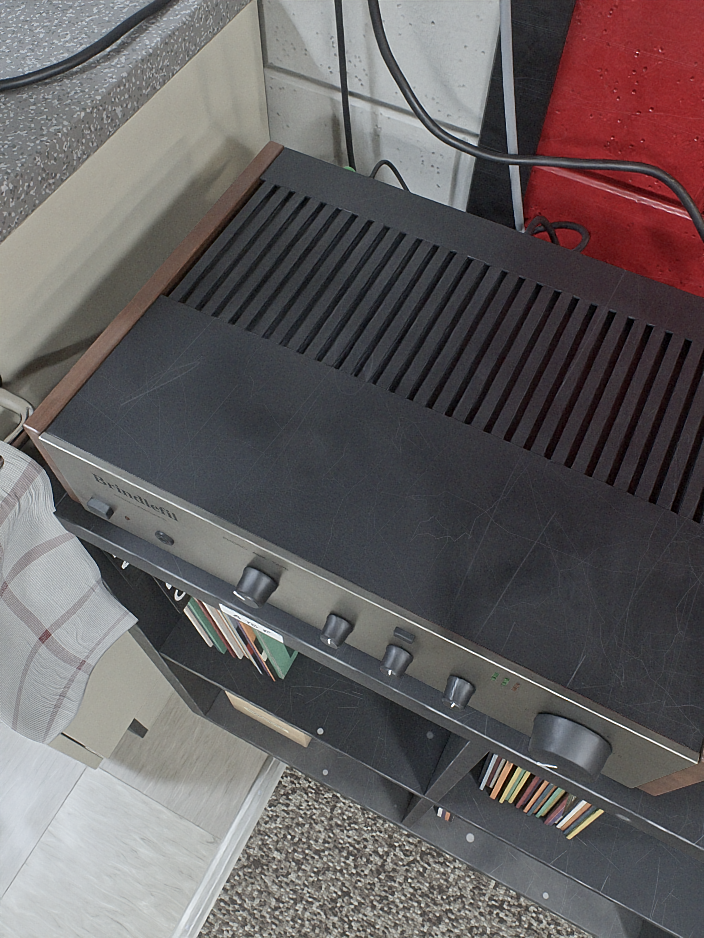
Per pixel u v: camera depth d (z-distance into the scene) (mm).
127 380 478
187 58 594
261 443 457
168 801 1144
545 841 781
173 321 502
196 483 443
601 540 428
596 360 490
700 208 609
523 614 407
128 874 1096
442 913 1077
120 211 597
